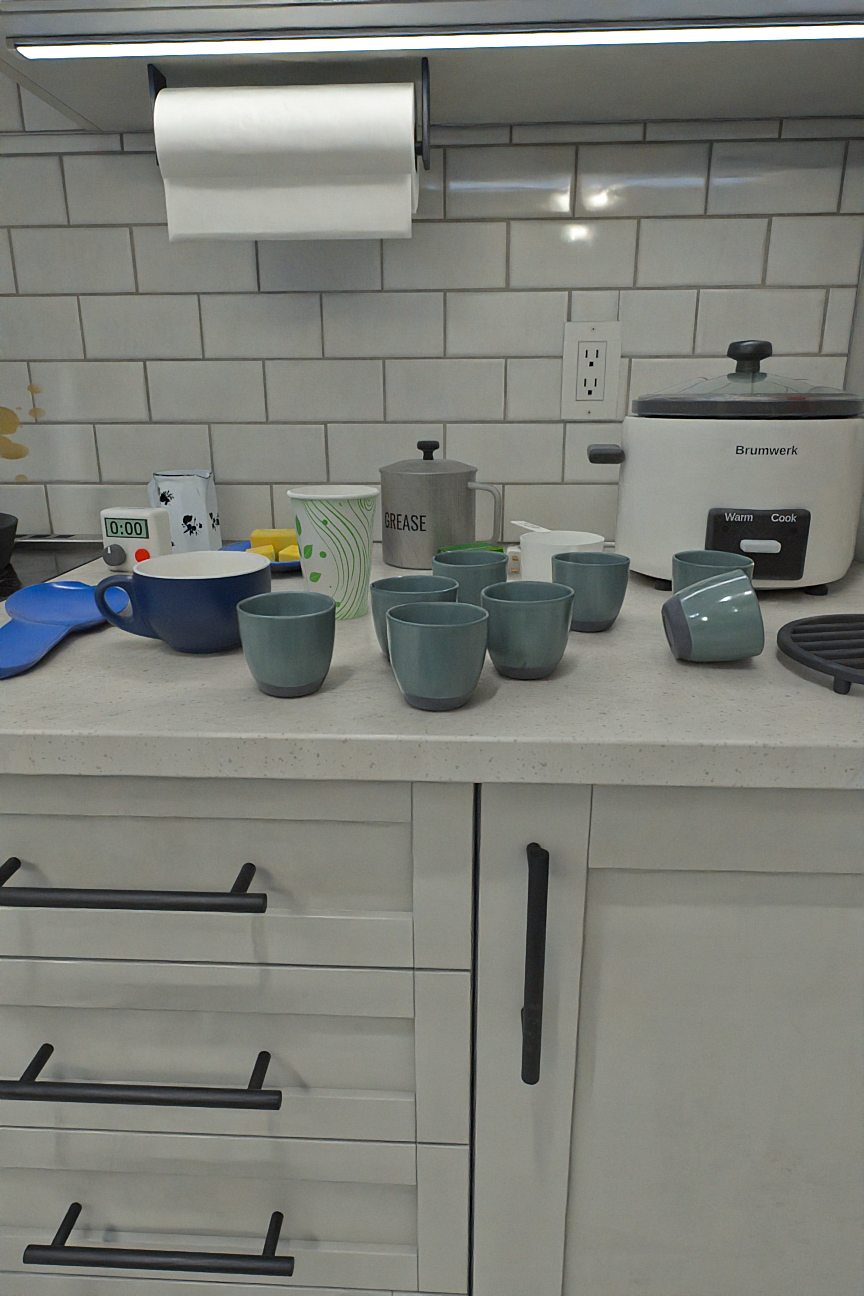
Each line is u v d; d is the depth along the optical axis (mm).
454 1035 572
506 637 547
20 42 700
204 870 551
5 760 490
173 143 744
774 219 945
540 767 474
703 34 678
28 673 583
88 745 485
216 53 736
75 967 571
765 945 547
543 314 988
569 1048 570
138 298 1005
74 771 490
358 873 546
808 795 504
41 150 962
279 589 829
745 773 469
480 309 990
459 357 1009
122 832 545
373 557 987
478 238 967
